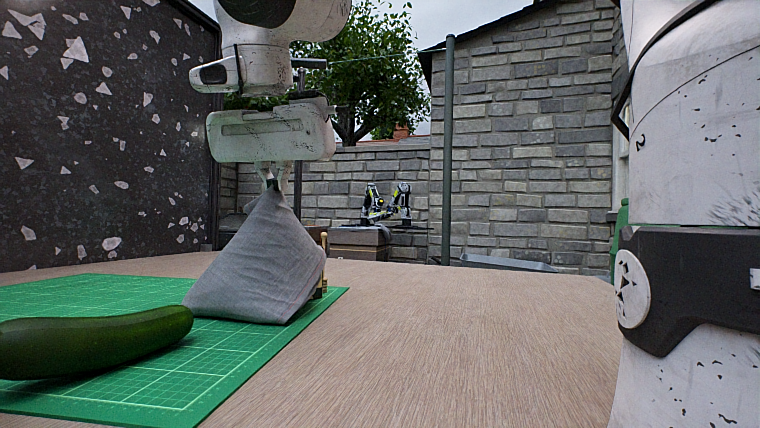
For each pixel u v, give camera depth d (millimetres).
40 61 791
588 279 844
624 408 157
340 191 3880
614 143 3055
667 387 135
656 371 140
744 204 116
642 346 146
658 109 145
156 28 1063
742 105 118
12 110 746
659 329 137
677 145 136
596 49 3150
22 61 761
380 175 3733
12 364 234
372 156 3771
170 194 1118
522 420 235
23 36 762
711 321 120
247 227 463
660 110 144
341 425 224
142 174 1026
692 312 125
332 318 459
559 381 295
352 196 3840
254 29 412
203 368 296
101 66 914
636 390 150
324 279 599
